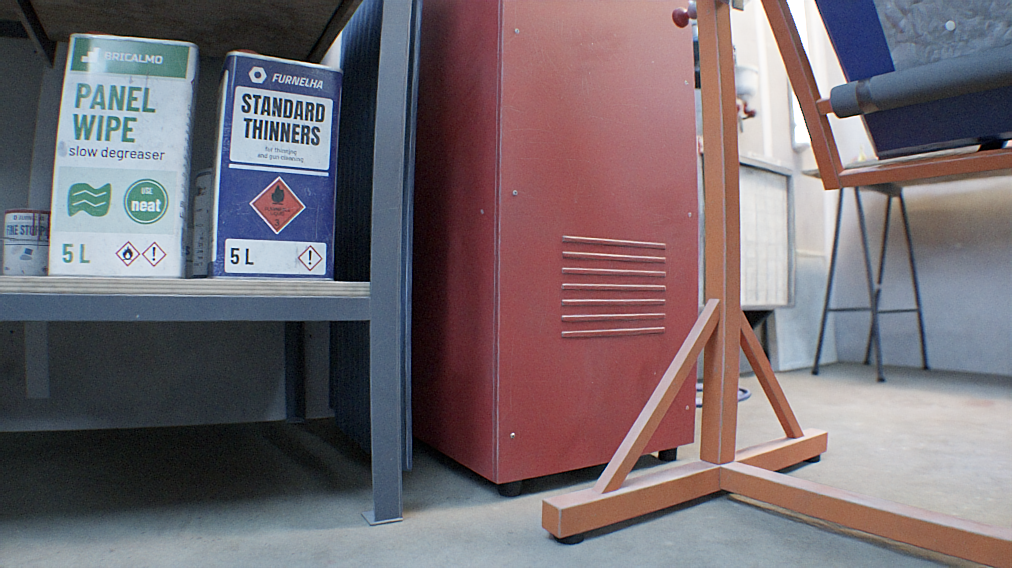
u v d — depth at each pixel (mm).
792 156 2391
